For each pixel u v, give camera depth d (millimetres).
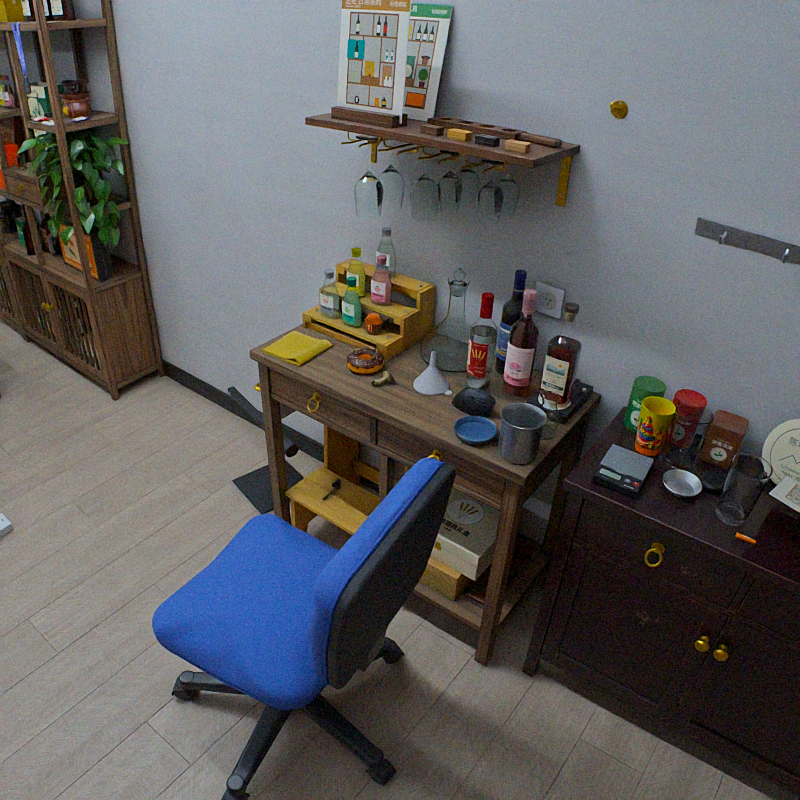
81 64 2469
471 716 1764
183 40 2090
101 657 1833
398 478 2445
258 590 1445
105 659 1829
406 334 1884
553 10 1372
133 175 2613
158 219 2639
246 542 1581
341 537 2329
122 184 2692
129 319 2876
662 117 1348
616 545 1473
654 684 1609
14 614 1926
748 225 1343
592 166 1495
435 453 1616
